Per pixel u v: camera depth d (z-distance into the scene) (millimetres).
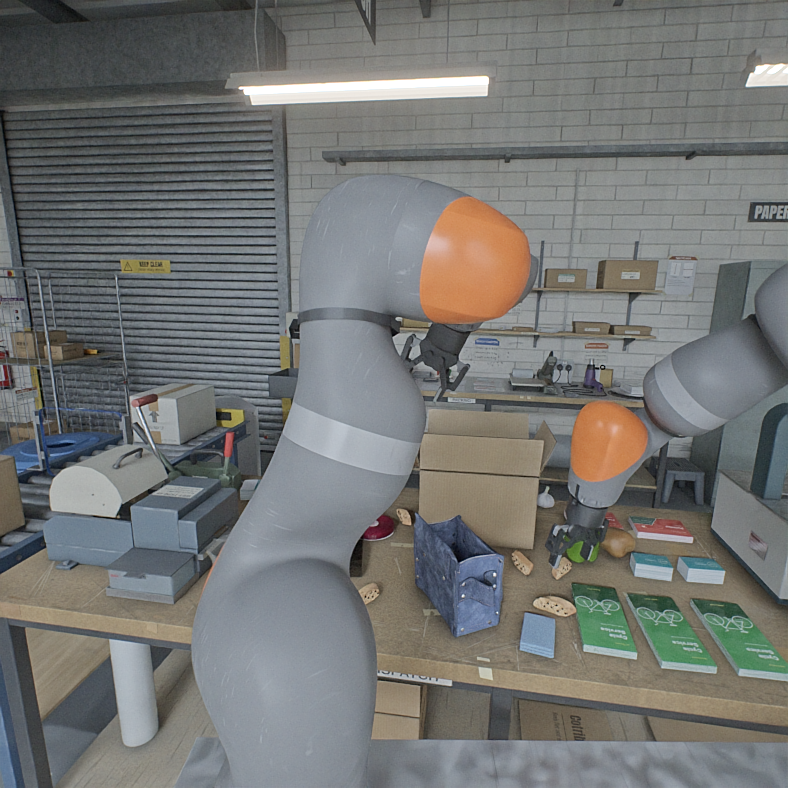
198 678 432
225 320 4393
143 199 4278
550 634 961
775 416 1149
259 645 401
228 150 4069
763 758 749
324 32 3812
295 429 440
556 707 1577
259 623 413
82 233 4433
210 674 413
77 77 3792
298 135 4008
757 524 1173
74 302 4609
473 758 740
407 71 2624
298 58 3882
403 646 948
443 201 421
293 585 443
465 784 701
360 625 444
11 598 1066
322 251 449
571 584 1137
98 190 4323
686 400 717
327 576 469
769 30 3362
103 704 1815
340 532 486
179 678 1672
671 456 4085
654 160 3642
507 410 4223
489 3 3593
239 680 394
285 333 4302
